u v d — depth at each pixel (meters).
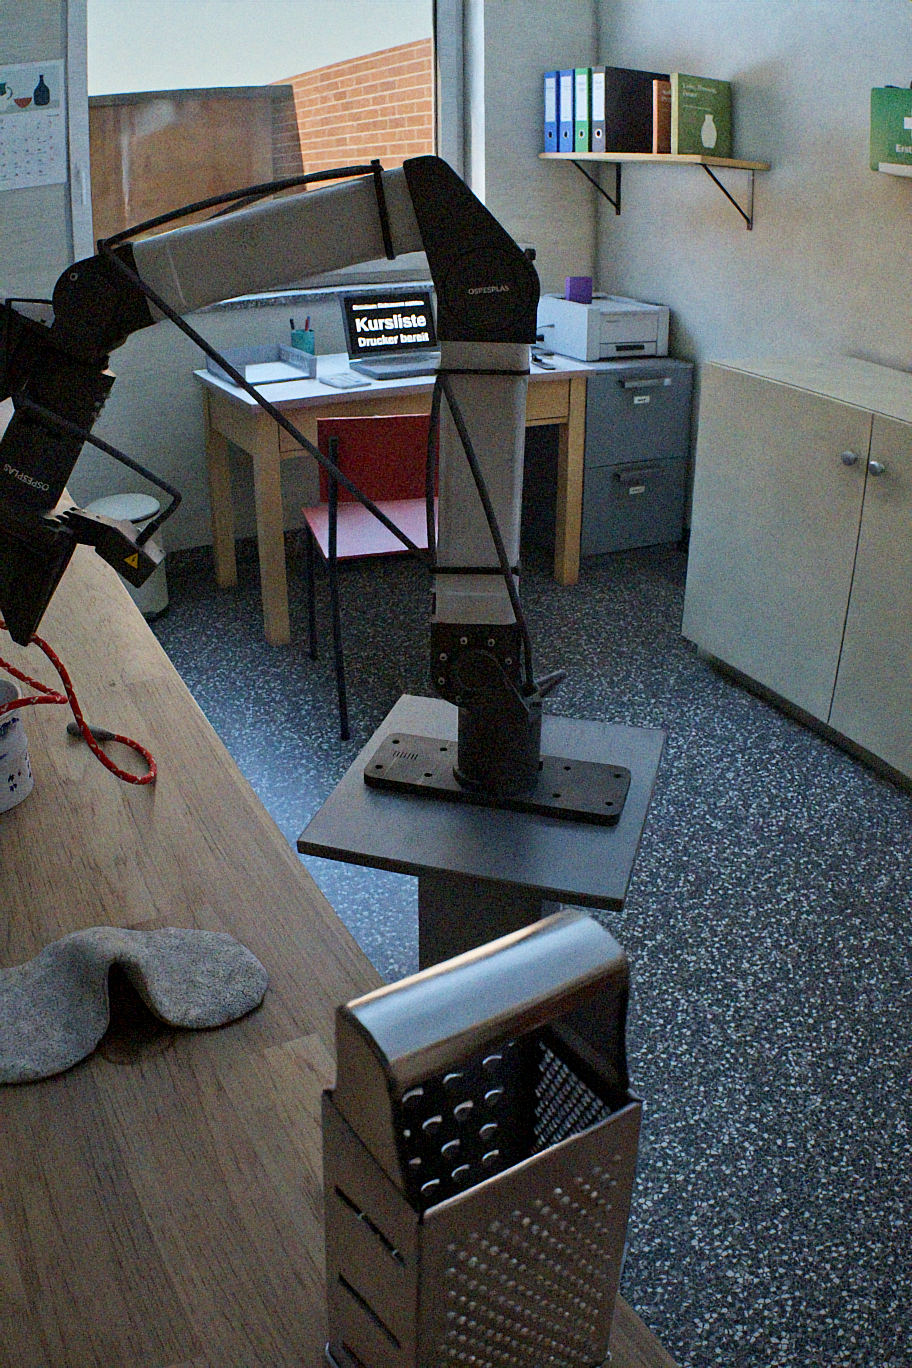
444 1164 0.349
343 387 2.903
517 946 0.276
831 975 1.822
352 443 2.349
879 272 2.667
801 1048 1.661
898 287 2.621
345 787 0.816
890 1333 1.124
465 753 0.788
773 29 2.695
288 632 3.127
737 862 2.155
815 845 2.195
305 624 3.267
